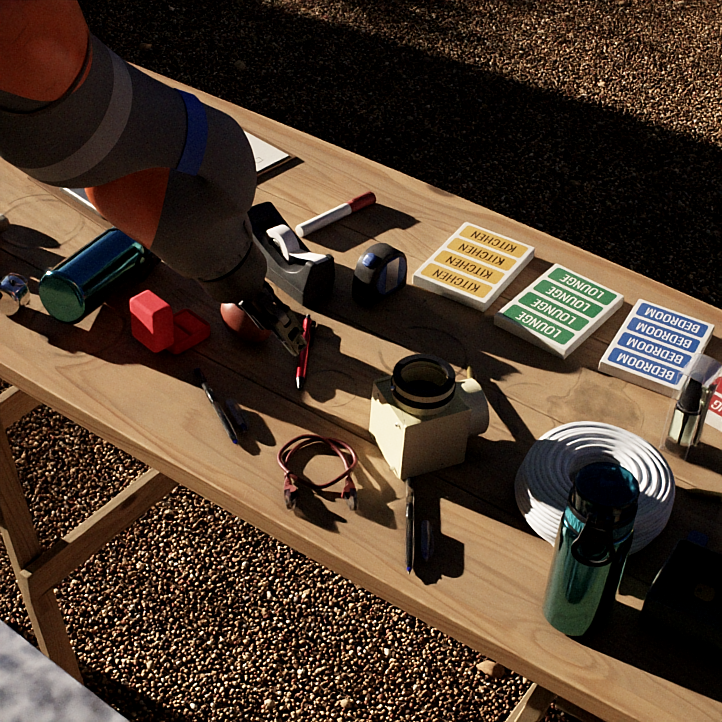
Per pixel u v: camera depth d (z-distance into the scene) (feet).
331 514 4.980
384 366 5.616
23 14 3.336
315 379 5.532
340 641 7.721
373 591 4.816
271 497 5.026
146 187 4.452
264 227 6.057
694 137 12.143
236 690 7.400
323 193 6.541
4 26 3.313
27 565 6.694
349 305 5.904
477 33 13.400
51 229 6.207
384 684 7.499
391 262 5.819
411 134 11.854
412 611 4.746
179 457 5.153
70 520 8.270
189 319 5.679
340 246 6.225
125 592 7.870
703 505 5.113
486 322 5.870
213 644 7.648
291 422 5.334
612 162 11.752
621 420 5.450
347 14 13.566
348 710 7.362
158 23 13.210
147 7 13.507
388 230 6.341
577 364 5.695
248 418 5.337
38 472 8.555
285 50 12.936
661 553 4.918
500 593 4.740
